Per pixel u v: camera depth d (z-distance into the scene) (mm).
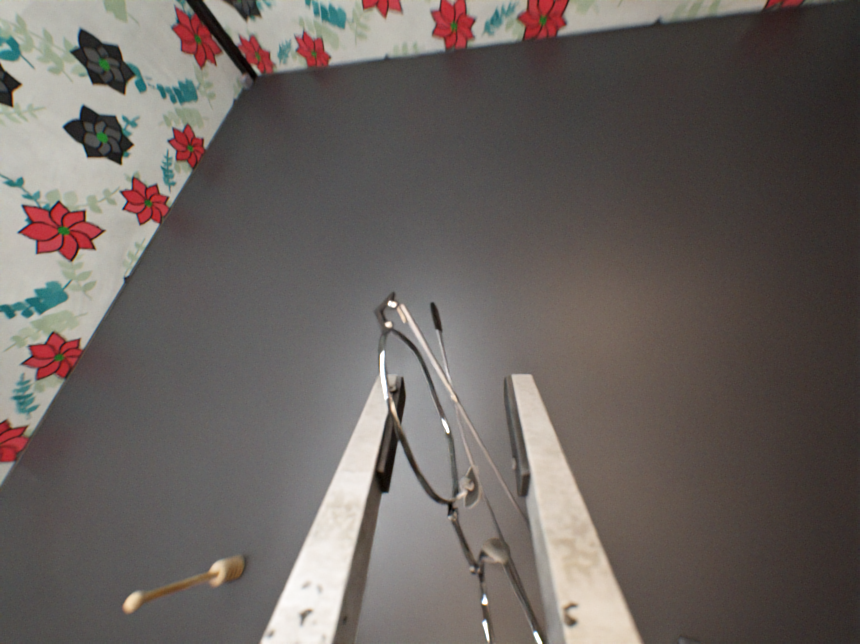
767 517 265
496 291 400
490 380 364
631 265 367
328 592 56
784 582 250
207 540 389
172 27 613
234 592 359
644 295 351
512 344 372
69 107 512
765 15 435
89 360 564
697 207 369
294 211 555
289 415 418
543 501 67
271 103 698
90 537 436
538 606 284
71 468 488
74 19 501
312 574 58
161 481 436
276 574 354
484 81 539
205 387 472
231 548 378
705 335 322
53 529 457
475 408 358
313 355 441
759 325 313
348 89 638
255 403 439
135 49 571
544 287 385
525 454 78
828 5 414
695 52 445
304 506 372
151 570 395
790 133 370
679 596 263
